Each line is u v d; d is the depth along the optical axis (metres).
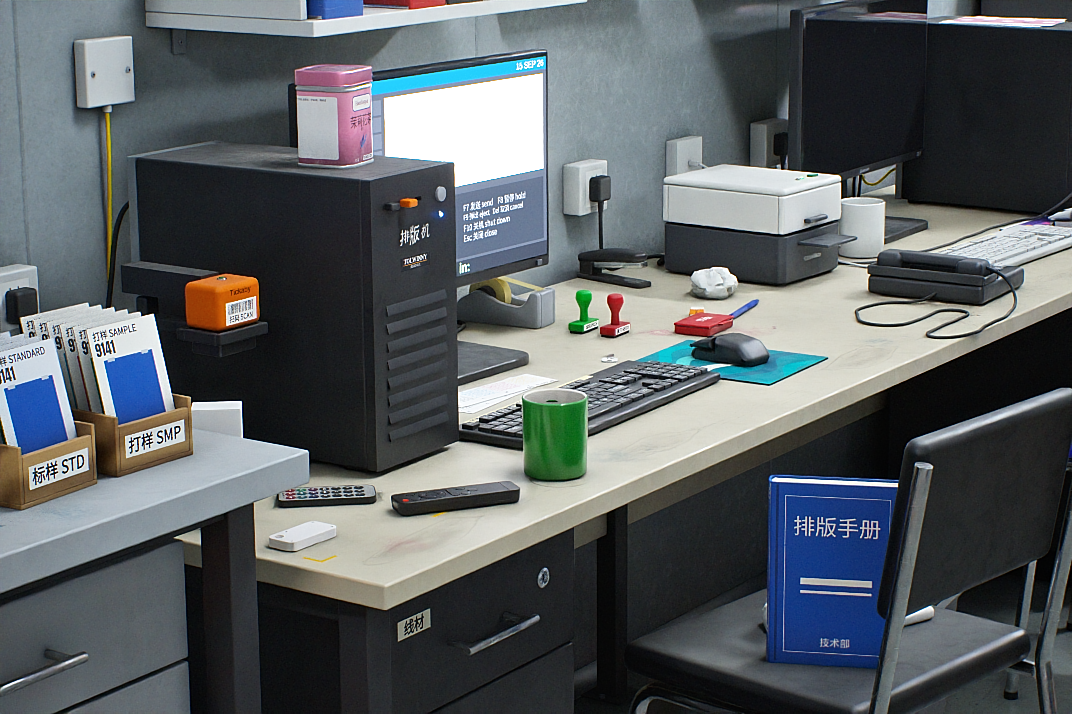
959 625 3.116
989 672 3.034
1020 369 4.735
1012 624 4.557
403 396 2.873
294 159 2.937
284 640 2.690
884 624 2.947
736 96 4.460
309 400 2.886
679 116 4.301
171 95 3.217
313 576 2.518
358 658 2.544
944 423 4.854
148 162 2.956
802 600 2.961
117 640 2.351
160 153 2.996
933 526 2.786
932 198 4.722
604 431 3.058
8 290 2.969
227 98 3.309
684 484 4.330
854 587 2.944
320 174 2.816
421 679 2.713
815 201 3.991
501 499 2.738
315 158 2.867
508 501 2.742
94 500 2.244
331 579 2.504
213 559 2.423
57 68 3.040
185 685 2.442
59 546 2.139
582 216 4.080
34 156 3.026
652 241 4.278
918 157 4.723
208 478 2.314
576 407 2.818
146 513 2.227
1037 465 2.933
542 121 3.520
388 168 2.858
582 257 4.029
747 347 3.389
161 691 2.414
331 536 2.621
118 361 2.343
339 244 2.814
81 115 3.084
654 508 4.253
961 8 5.215
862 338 3.574
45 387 2.265
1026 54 4.546
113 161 3.142
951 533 2.824
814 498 2.928
